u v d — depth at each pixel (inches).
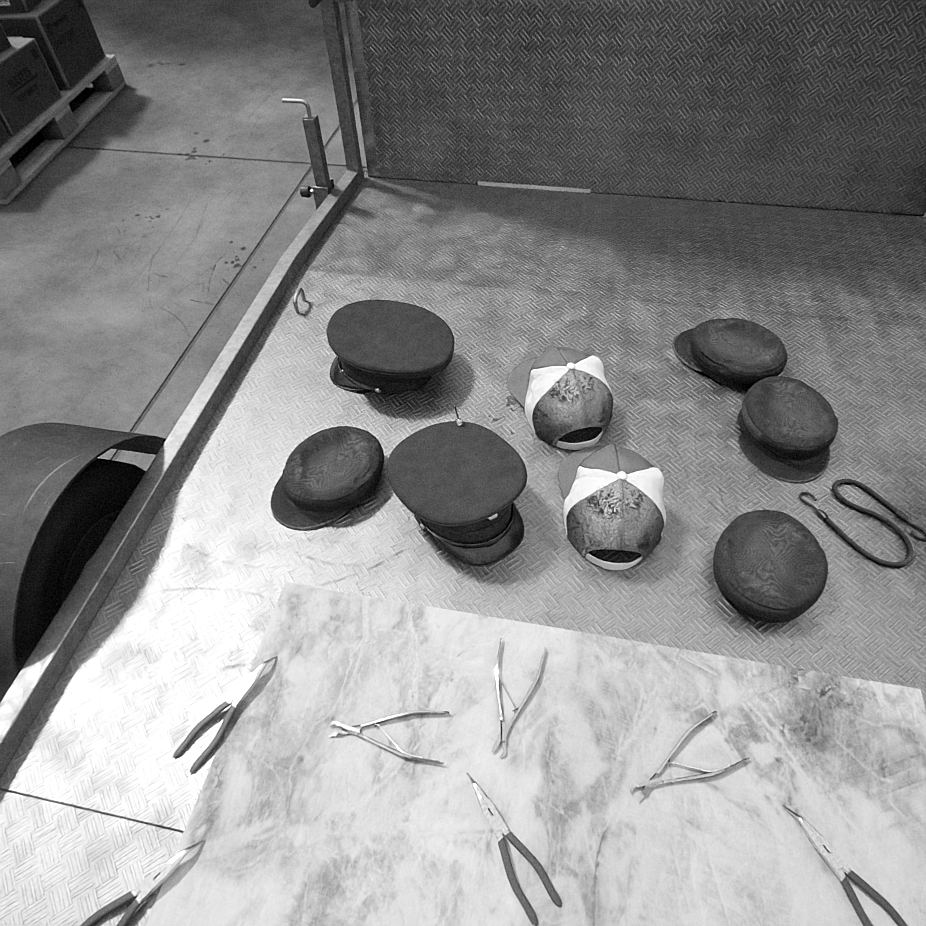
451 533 45.22
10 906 33.96
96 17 163.27
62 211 104.21
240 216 101.57
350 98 76.83
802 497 48.66
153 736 39.17
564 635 42.34
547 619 43.13
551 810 35.95
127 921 33.00
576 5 66.31
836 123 69.89
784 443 49.17
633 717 38.95
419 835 35.38
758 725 38.44
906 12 61.62
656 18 65.83
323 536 47.80
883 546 45.82
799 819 34.65
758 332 56.95
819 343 59.29
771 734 38.10
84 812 36.66
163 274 92.39
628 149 76.16
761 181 76.00
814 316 61.73
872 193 74.62
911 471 49.86
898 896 33.00
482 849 34.88
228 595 44.99
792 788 36.27
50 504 41.61
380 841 35.26
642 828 35.26
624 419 54.16
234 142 117.59
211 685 41.03
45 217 103.20
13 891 34.37
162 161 113.86
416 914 33.16
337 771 37.56
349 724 39.21
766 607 40.89
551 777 37.01
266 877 34.38
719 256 69.70
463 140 79.13
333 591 44.88
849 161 72.51
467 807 36.17
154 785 37.44
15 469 43.60
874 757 37.14
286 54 143.64
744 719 38.68
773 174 75.14
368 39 72.56
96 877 34.66
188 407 54.42
